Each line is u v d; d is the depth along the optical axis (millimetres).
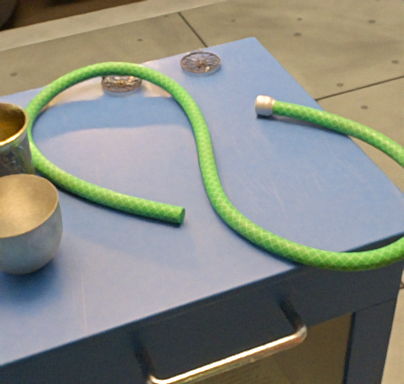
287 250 617
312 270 653
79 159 750
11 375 588
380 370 814
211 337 658
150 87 849
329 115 760
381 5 3103
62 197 704
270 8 3131
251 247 640
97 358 616
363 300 714
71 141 774
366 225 654
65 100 836
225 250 639
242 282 609
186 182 713
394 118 2468
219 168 727
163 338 633
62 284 617
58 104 831
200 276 616
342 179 705
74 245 653
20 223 658
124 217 678
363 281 694
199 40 2948
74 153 758
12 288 616
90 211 687
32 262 602
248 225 639
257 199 689
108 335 581
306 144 751
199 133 750
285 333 698
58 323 585
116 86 846
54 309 596
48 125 799
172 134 775
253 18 3068
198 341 654
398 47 2827
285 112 775
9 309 598
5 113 693
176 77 863
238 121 788
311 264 612
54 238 607
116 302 599
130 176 724
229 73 864
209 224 665
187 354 660
